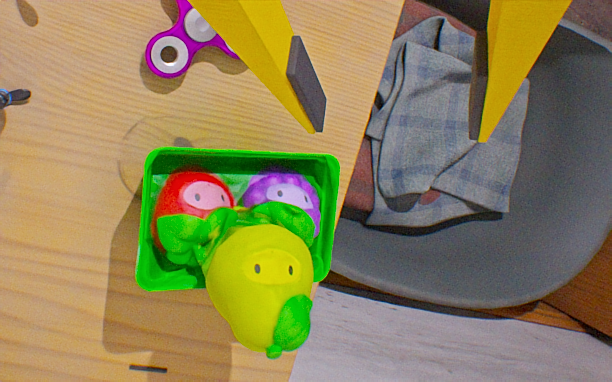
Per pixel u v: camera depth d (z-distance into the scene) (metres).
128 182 0.312
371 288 0.912
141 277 0.266
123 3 0.304
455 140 1.017
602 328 1.044
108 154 0.307
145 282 0.267
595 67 1.021
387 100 0.975
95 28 0.300
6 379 0.298
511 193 1.147
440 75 0.991
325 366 0.572
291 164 0.312
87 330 0.311
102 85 0.304
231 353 0.342
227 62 0.327
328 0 0.346
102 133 0.305
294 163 0.314
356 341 0.670
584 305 1.088
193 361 0.334
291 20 0.338
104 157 0.307
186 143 0.322
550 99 1.122
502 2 0.072
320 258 0.308
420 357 0.682
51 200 0.299
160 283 0.273
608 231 0.982
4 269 0.294
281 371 0.354
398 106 0.992
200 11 0.089
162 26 0.312
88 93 0.301
